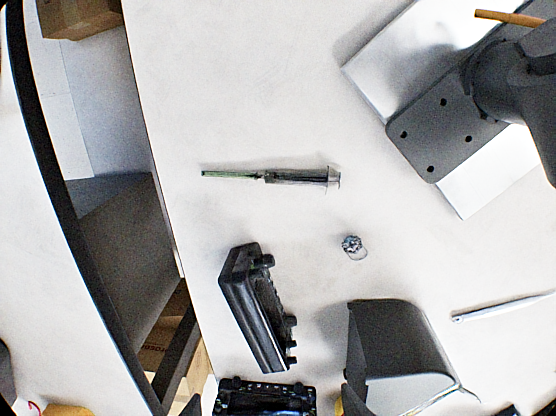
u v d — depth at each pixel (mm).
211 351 388
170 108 265
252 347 295
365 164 274
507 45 180
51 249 341
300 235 308
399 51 221
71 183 848
